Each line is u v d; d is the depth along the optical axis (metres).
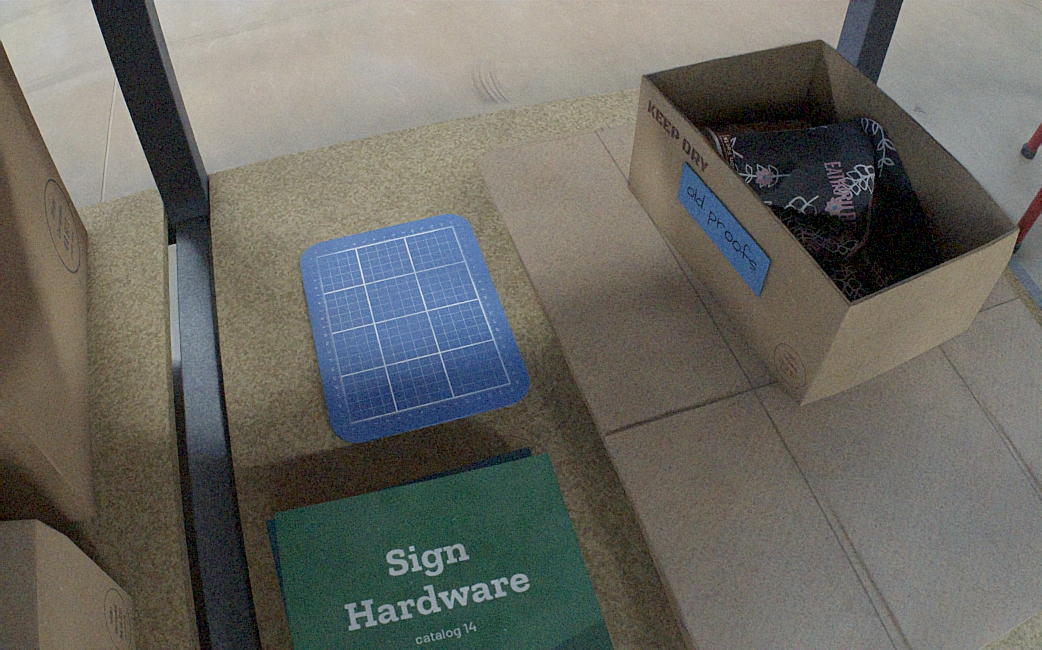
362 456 0.672
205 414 0.718
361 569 0.574
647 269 0.763
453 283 0.785
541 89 1.316
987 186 1.202
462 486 0.617
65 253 0.731
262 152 1.219
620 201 0.821
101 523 0.625
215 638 0.590
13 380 0.524
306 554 0.580
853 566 0.579
